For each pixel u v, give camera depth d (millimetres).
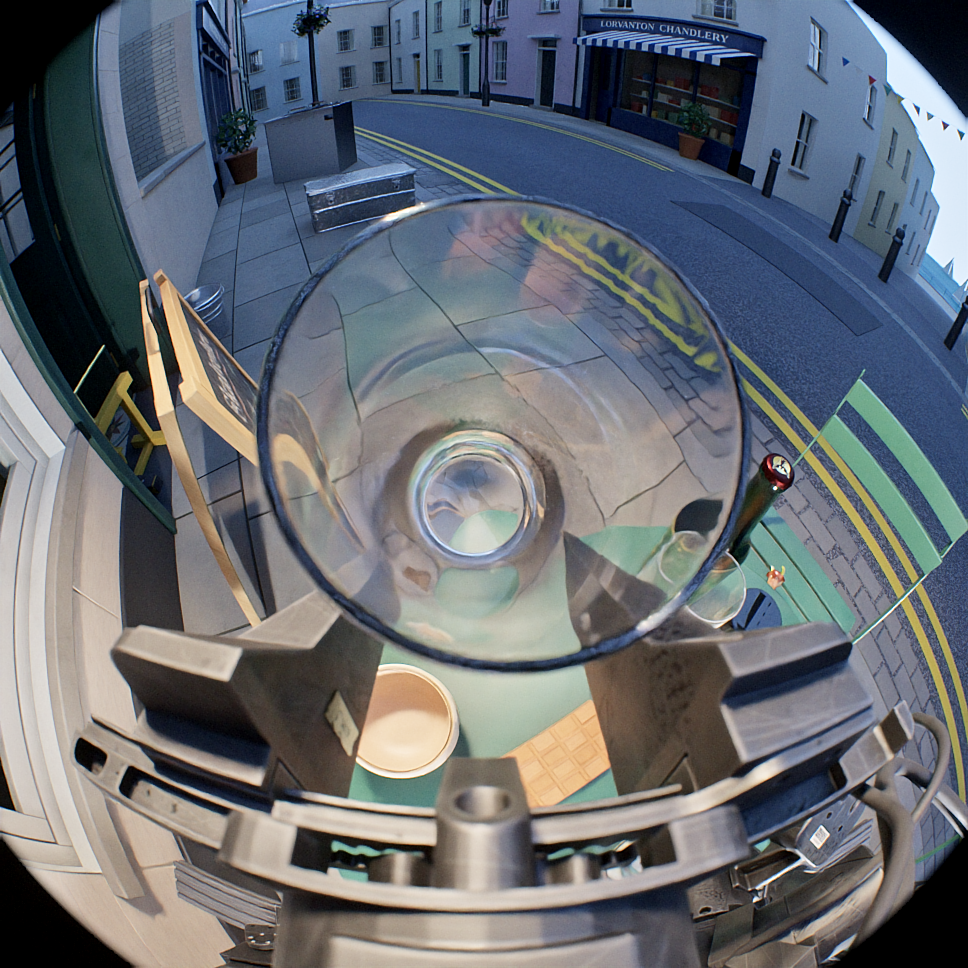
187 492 464
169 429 395
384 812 51
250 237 2758
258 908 199
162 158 2642
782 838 104
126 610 771
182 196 2083
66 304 1076
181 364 460
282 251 2501
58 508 587
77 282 1082
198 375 445
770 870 98
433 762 294
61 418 683
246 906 197
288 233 2706
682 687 58
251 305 2079
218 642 52
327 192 2413
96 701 501
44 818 165
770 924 53
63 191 712
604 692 90
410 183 2627
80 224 900
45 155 489
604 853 51
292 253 2462
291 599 1149
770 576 671
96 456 848
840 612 659
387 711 359
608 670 88
